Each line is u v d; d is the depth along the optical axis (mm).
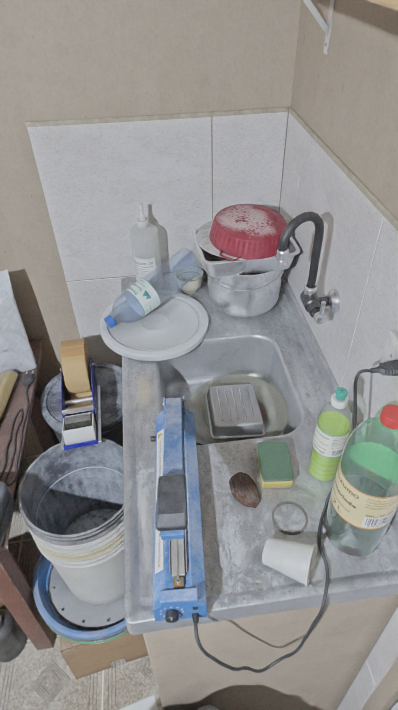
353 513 787
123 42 1160
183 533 667
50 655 1624
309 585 835
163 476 745
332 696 1335
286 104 1300
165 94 1244
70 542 1158
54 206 1390
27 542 1917
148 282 1335
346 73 949
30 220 1413
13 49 1141
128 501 957
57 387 1607
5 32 1119
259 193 1448
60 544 1156
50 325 1668
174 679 1056
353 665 1170
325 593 817
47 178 1336
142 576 854
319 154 1114
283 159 1391
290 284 1454
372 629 1016
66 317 1655
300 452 1045
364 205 912
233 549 887
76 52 1161
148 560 875
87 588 1357
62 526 1478
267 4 1151
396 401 866
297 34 1199
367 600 905
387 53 794
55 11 1106
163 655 950
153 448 1060
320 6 1045
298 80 1224
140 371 1244
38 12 1103
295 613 901
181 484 723
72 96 1219
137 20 1136
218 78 1237
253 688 1184
